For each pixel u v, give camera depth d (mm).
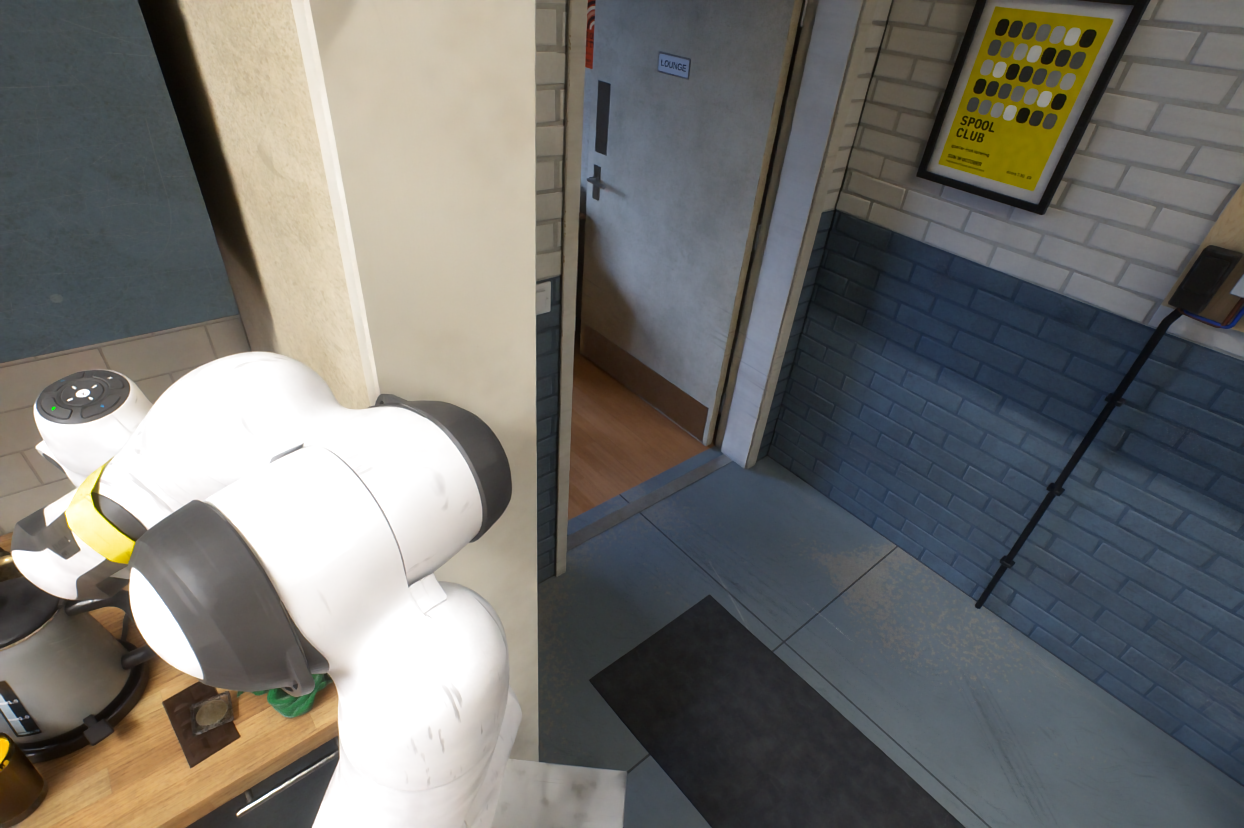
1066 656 2231
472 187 537
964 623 2342
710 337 2765
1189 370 1702
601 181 2971
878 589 2436
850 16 1893
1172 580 1902
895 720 2008
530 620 951
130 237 757
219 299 853
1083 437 1953
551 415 1898
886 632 2278
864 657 2185
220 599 299
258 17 516
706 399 2923
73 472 650
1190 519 1812
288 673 328
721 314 2668
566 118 1410
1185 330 1678
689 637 2181
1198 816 1865
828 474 2790
